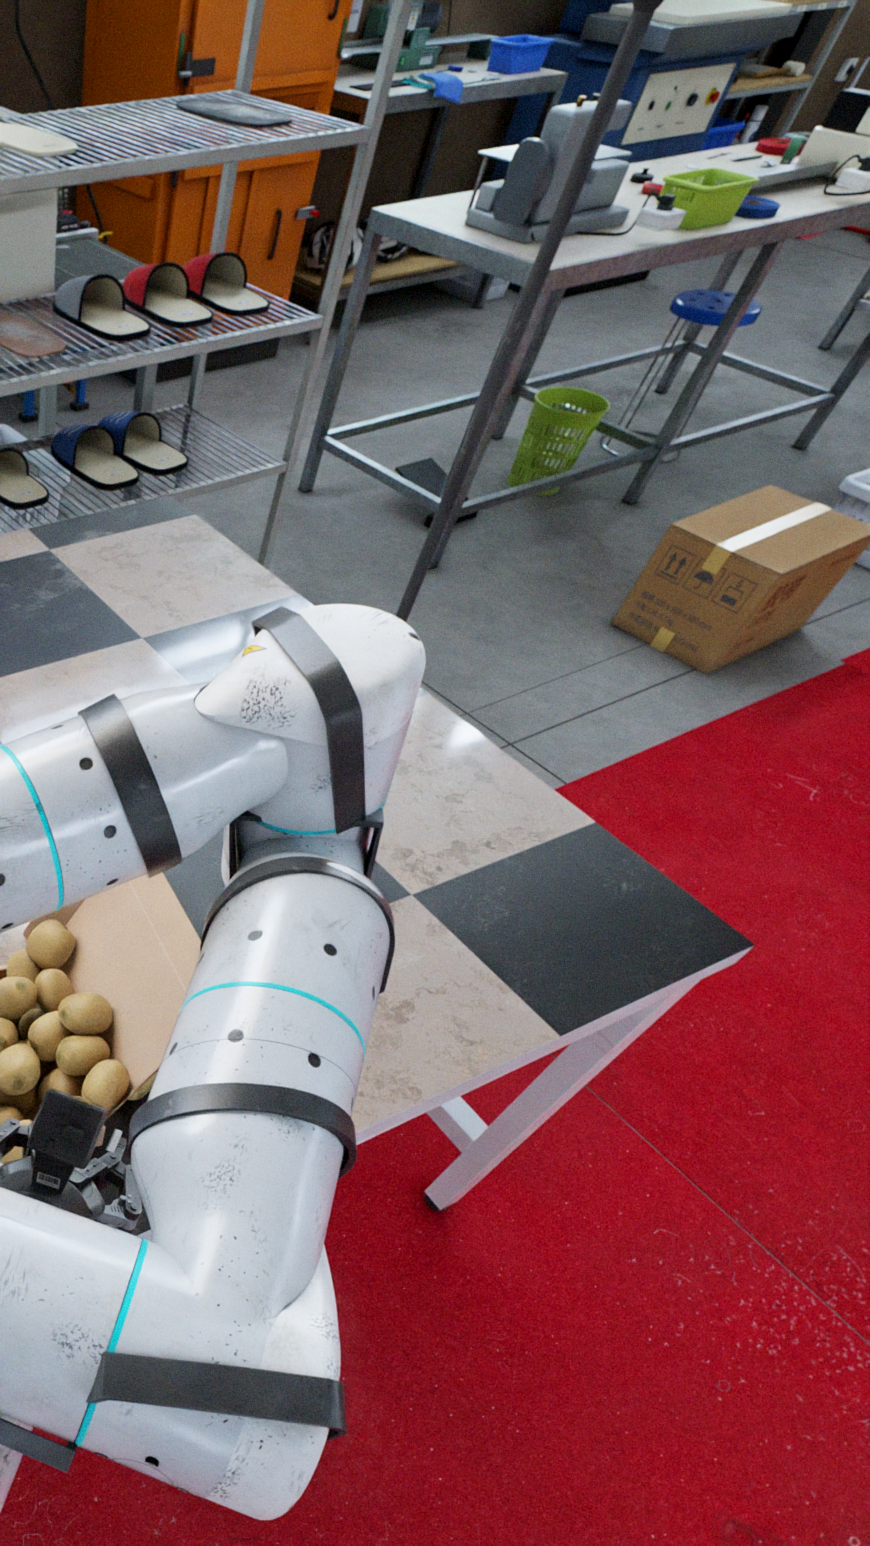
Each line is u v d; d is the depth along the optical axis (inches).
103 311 72.68
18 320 71.91
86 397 149.07
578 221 95.81
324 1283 15.01
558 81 147.77
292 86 127.77
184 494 79.61
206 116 65.37
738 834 86.39
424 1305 59.69
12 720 48.28
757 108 188.35
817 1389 56.49
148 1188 16.61
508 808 44.01
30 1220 15.02
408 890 40.75
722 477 131.14
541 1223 63.07
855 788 90.30
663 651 104.61
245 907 18.65
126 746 18.18
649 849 85.20
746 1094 69.22
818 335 164.92
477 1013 36.65
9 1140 26.65
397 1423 55.39
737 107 194.65
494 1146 55.36
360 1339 58.39
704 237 96.30
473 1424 55.34
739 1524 52.12
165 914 29.93
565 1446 54.59
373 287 159.94
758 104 196.10
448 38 151.25
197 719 18.57
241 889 19.12
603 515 124.40
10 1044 32.50
